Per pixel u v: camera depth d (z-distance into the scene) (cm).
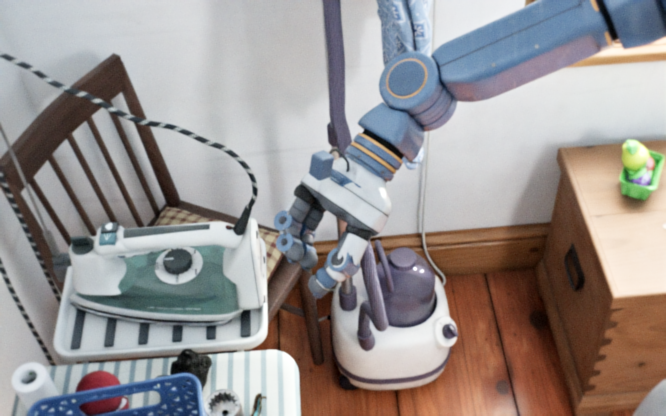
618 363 178.6
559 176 204.8
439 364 197.2
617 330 169.2
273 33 170.0
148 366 111.6
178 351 114.4
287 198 205.2
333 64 132.5
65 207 197.3
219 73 176.6
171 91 179.4
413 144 89.4
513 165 201.2
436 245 218.6
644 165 175.2
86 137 187.4
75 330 117.8
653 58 175.8
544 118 190.7
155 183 199.0
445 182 204.2
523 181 205.4
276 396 107.3
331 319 200.9
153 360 112.3
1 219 157.1
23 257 167.0
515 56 83.5
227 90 180.0
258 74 177.4
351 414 200.3
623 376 182.7
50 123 151.4
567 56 84.2
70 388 109.8
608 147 187.0
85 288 114.6
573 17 81.6
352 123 188.8
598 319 173.5
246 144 191.6
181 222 177.3
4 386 151.4
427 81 86.7
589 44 82.9
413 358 191.1
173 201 187.1
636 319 166.8
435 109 88.7
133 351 114.0
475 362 208.2
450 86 87.4
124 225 209.1
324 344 214.7
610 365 179.0
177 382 97.6
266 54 173.7
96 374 100.5
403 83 87.6
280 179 200.4
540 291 215.6
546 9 83.3
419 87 86.7
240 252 110.7
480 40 85.8
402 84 87.6
